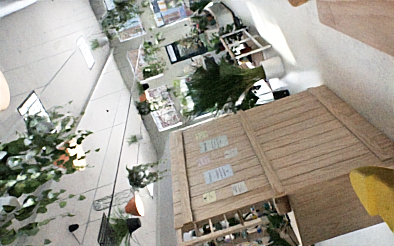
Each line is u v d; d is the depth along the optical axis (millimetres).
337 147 2962
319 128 3276
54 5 13304
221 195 2894
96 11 18862
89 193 10753
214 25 9468
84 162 5731
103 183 12117
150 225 15987
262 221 7879
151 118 21722
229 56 6440
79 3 16744
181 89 21259
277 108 3838
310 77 4398
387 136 2889
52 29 12284
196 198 2960
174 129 22185
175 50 20317
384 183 83
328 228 2879
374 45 595
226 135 3684
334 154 2898
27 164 2923
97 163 12184
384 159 2647
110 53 18652
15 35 9549
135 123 19695
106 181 12453
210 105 5468
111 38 7621
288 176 2840
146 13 19141
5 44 8885
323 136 3152
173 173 3385
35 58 10244
